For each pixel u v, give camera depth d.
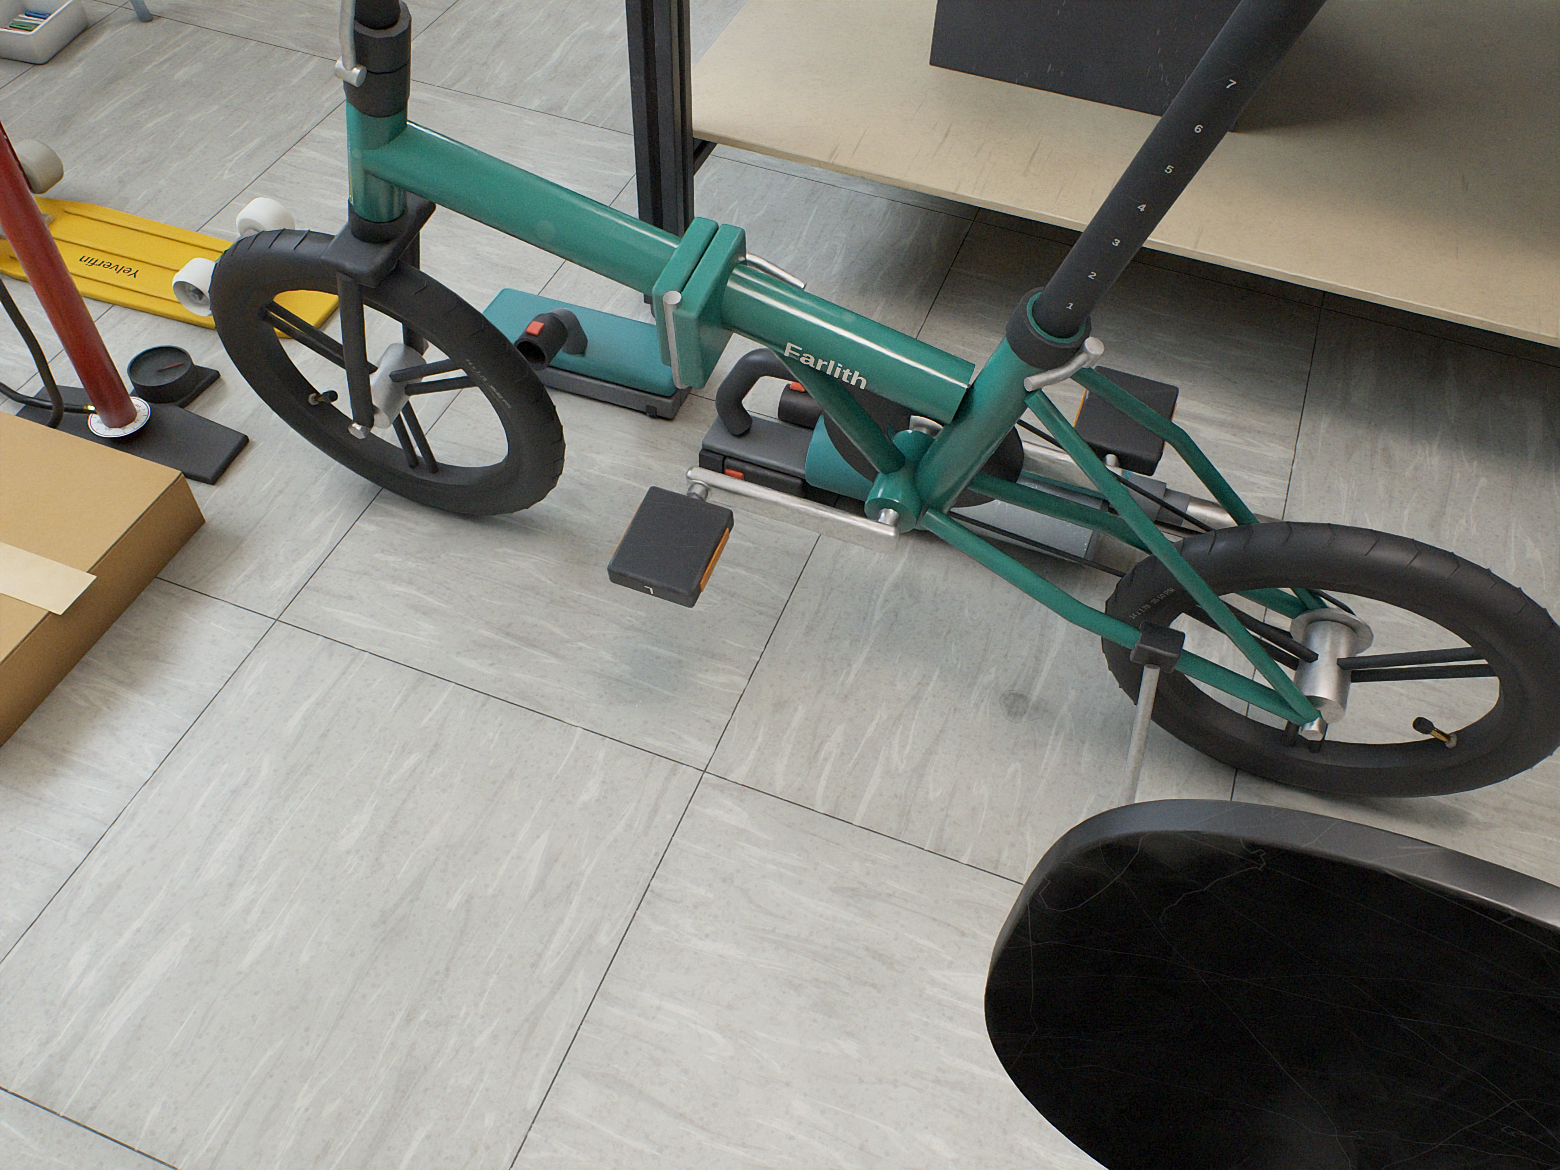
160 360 1.436
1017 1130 0.978
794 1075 0.998
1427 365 1.550
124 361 1.477
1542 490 1.424
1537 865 1.134
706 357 0.915
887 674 1.238
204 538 1.316
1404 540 0.896
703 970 1.048
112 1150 0.947
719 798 1.148
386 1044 1.002
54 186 1.681
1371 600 1.317
